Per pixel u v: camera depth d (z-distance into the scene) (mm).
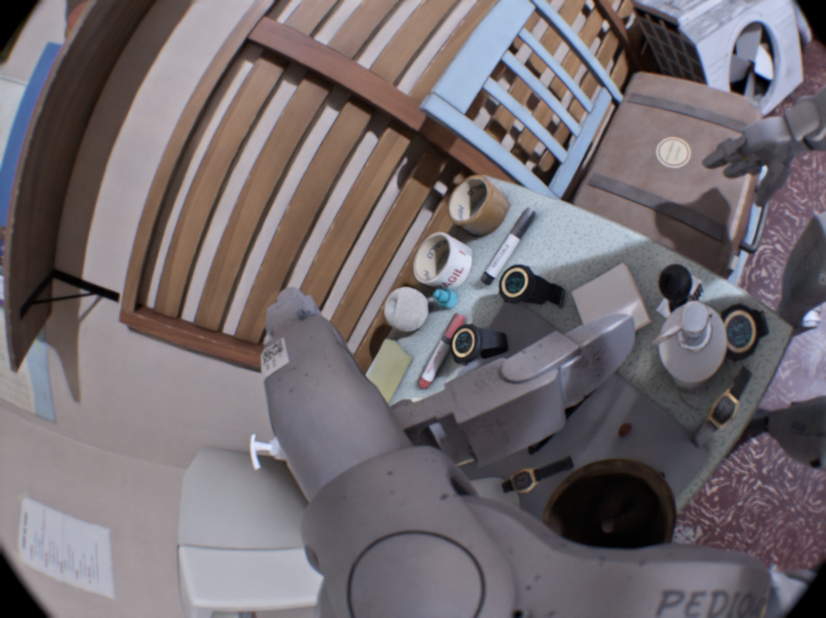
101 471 523
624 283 335
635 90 494
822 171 378
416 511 60
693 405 250
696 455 226
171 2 283
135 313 495
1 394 312
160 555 461
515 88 661
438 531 55
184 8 307
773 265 583
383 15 474
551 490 337
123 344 537
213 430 755
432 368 525
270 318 167
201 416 718
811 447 142
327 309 768
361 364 830
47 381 425
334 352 114
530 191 493
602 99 590
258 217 570
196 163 483
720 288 254
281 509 488
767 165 209
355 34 477
